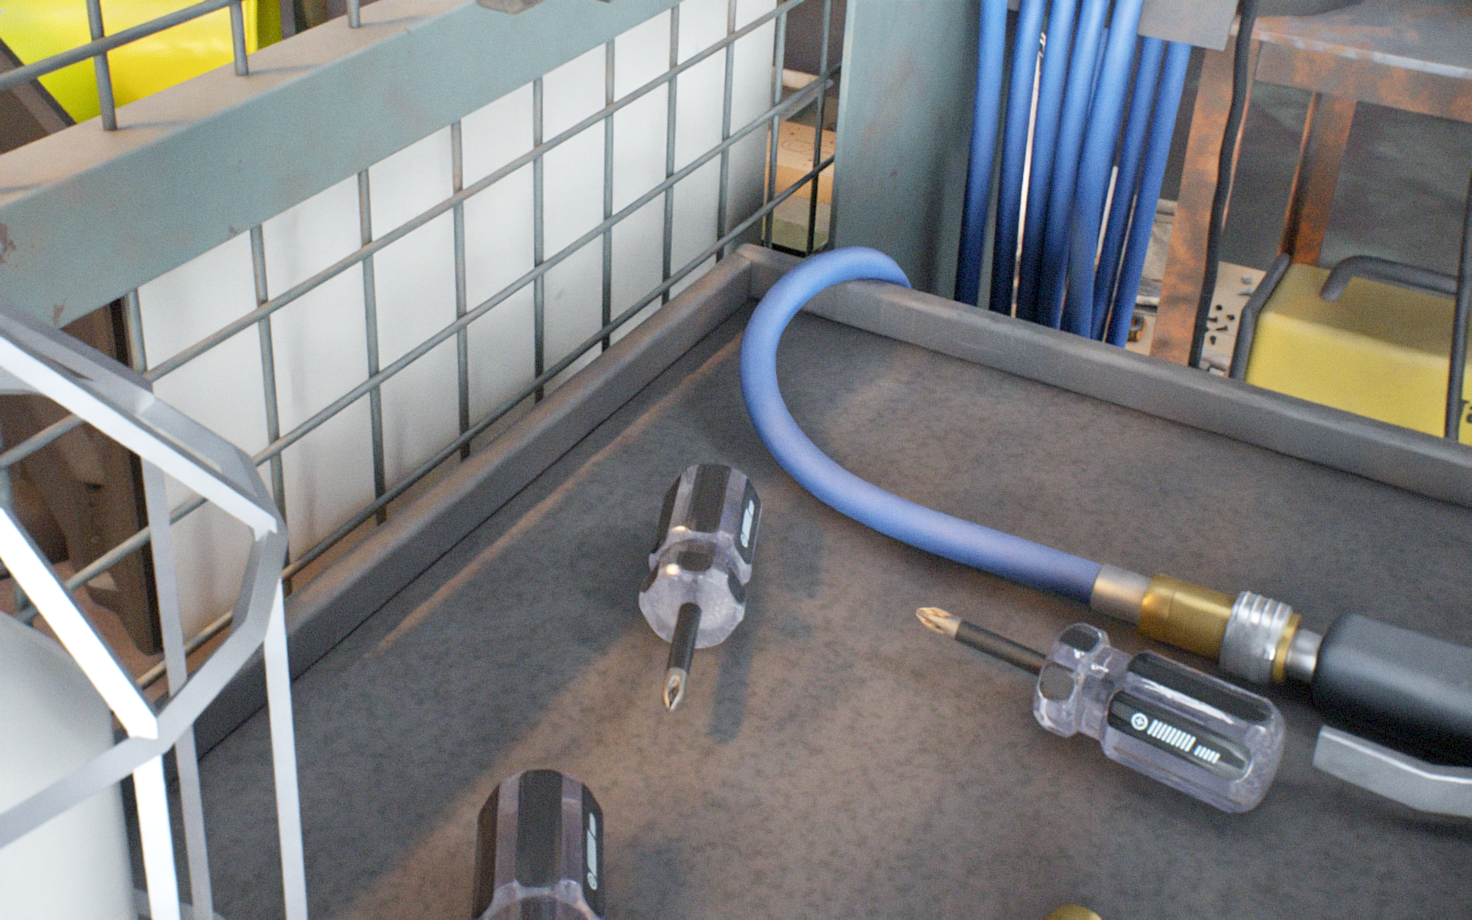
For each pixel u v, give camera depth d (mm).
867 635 549
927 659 540
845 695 524
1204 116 1432
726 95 794
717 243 817
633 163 787
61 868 150
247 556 618
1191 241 1480
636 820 477
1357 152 3215
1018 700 525
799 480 612
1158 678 491
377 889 454
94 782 127
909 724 514
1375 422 634
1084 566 555
